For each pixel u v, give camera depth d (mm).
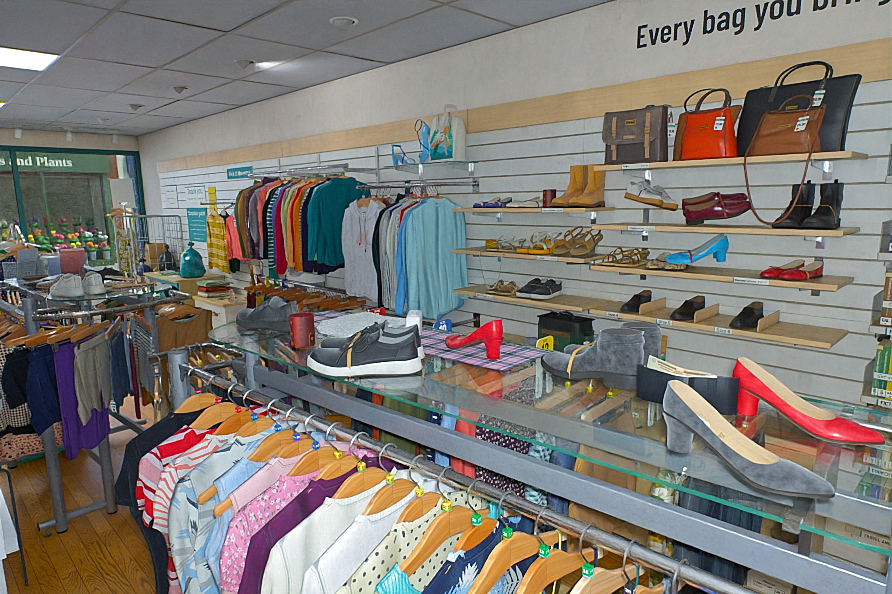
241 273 6336
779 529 2359
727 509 1322
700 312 2518
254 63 4009
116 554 2892
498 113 3443
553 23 3124
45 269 3918
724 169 2579
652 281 2897
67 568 2787
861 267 2262
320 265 4244
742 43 2474
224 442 1538
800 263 2378
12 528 1556
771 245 2483
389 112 4204
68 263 3978
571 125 3110
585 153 3085
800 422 1035
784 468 843
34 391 2677
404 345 1414
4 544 1461
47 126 6932
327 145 4782
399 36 3436
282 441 1446
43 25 3113
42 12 2904
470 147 3657
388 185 4012
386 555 1045
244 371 1959
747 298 2585
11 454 3157
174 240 7691
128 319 2976
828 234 2074
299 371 2552
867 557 2382
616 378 1290
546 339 1770
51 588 2643
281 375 1849
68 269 3988
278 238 4420
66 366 2762
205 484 1420
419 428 1436
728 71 2501
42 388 2719
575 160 3121
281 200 4408
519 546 995
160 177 7749
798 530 754
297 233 4235
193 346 2126
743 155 2430
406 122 4042
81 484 3623
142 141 8122
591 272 3144
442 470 1040
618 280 3033
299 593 1133
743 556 946
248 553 1140
